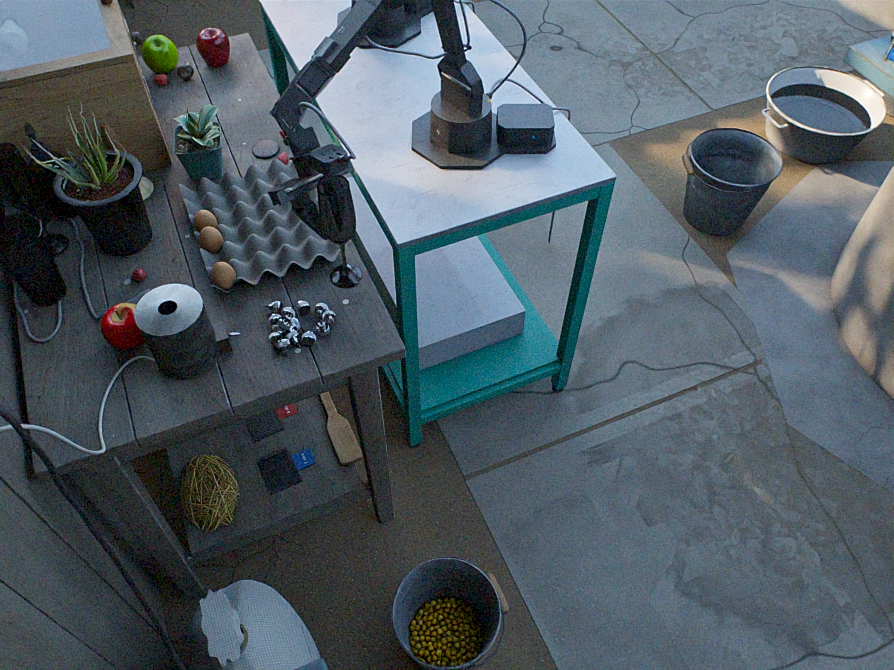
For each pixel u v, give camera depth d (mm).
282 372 1237
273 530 1701
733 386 2135
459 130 1485
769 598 1771
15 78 1303
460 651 1656
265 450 1780
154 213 1464
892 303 2012
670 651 1697
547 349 2025
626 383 2139
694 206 2456
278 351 1263
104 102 1397
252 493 1713
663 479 1957
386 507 1824
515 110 1543
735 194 2320
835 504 1917
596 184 1496
